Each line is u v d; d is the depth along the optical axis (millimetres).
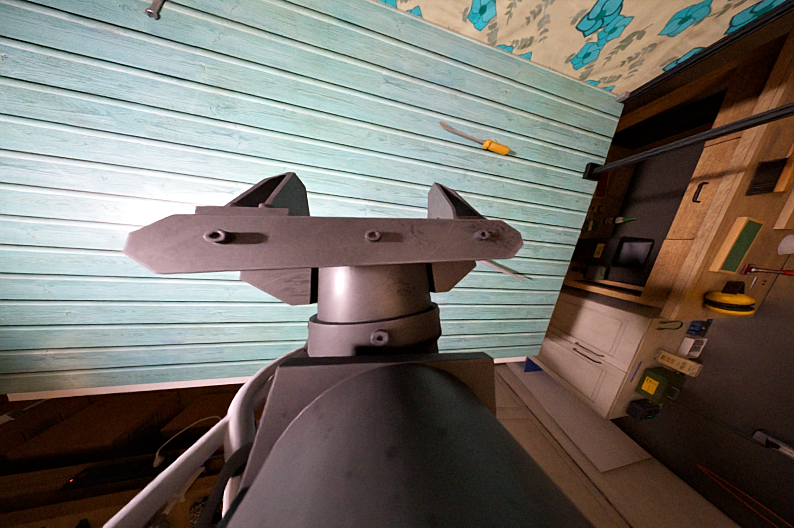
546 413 1292
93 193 304
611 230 1343
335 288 61
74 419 820
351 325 53
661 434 1044
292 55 316
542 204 493
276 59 313
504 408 1268
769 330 786
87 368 360
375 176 389
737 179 592
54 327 334
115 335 357
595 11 310
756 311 816
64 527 525
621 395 922
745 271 708
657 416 1064
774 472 750
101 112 285
